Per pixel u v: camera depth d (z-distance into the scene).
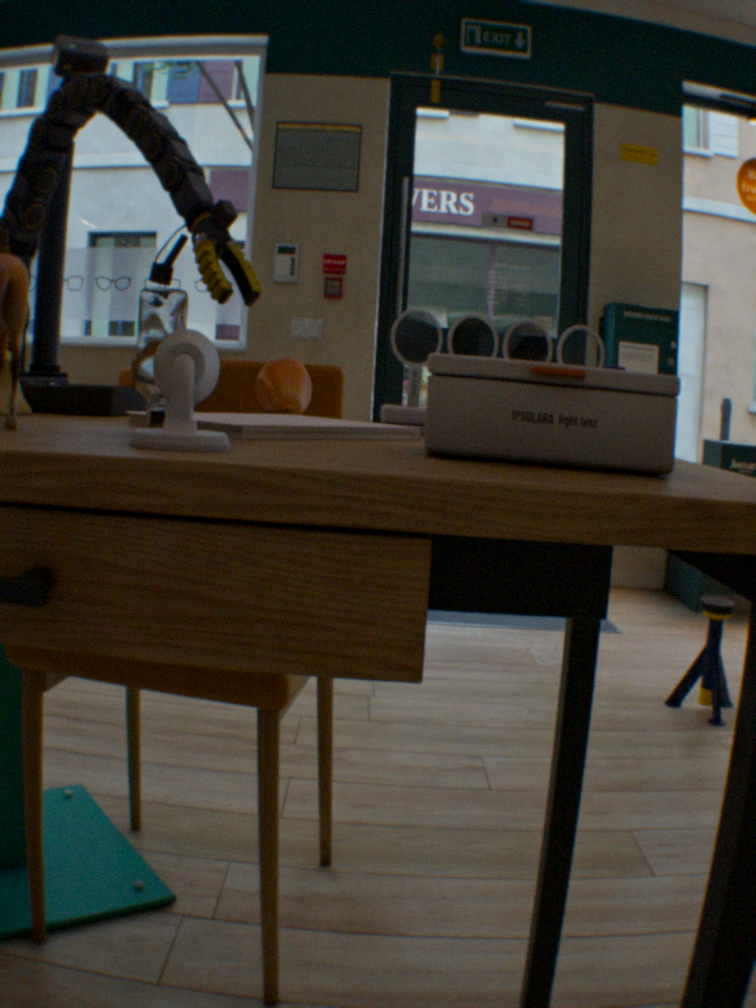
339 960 1.317
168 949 1.291
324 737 1.568
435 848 1.713
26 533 0.508
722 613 2.495
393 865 1.636
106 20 4.089
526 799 1.956
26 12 4.076
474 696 2.654
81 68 1.352
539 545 0.930
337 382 1.488
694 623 3.691
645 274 4.230
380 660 0.515
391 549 0.509
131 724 1.625
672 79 4.122
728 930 0.549
